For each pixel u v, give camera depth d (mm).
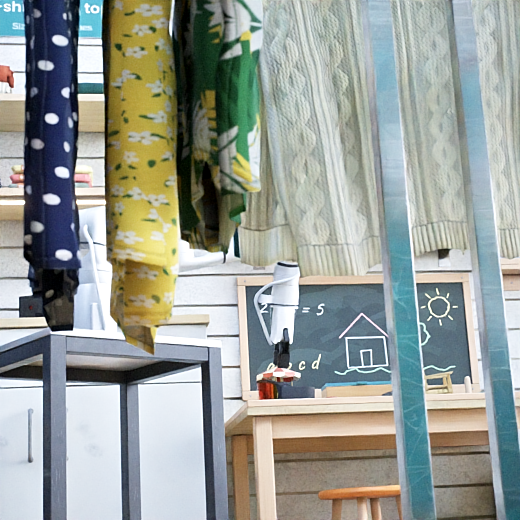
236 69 921
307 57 1467
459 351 3586
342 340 3539
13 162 3545
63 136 870
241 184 911
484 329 1192
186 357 2402
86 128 3570
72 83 933
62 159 864
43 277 1158
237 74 922
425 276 3630
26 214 884
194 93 975
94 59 3675
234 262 3565
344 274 1396
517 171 1471
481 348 1202
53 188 853
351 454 3460
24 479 2878
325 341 3530
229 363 3478
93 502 2888
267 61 1454
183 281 3525
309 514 3394
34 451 2899
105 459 2920
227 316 3516
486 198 1228
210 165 1230
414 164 1455
